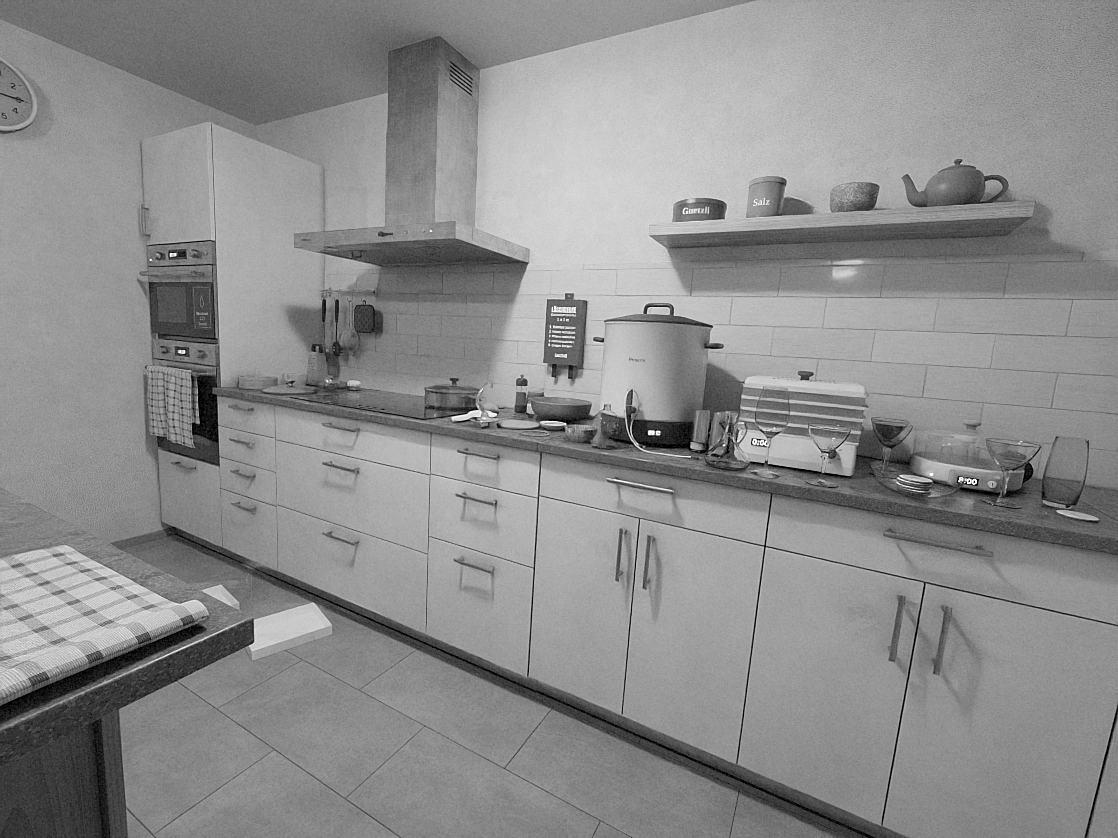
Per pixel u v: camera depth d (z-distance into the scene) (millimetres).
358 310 2628
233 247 2384
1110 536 962
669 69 1837
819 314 1679
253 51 2186
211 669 1767
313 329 2806
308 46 2121
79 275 2377
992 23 1412
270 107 2731
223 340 2395
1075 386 1398
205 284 2353
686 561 1377
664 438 1557
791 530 1241
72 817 647
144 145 2489
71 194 2318
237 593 2280
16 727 366
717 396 1863
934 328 1536
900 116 1530
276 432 2203
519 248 2116
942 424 1549
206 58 2268
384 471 1903
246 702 1622
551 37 1955
